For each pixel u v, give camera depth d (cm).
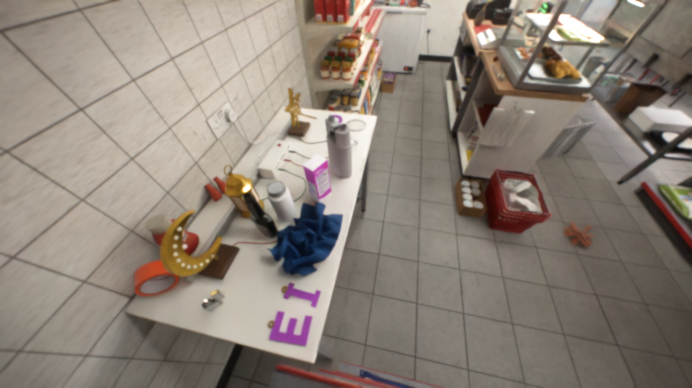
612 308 145.1
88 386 59.8
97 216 56.4
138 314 64.5
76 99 49.4
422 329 139.1
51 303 50.4
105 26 52.2
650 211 190.8
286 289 68.3
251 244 78.2
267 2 108.9
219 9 82.5
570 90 139.8
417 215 192.7
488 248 172.7
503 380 123.2
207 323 62.9
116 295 63.4
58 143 47.7
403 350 132.5
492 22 234.1
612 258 166.4
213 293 61.0
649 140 198.5
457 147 249.1
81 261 54.6
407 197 205.2
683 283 154.4
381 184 215.6
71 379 56.0
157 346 78.6
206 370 106.2
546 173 222.4
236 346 127.0
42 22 43.1
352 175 98.8
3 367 44.8
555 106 147.7
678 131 199.9
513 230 181.9
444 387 121.7
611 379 122.8
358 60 192.0
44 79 44.5
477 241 176.6
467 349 132.4
